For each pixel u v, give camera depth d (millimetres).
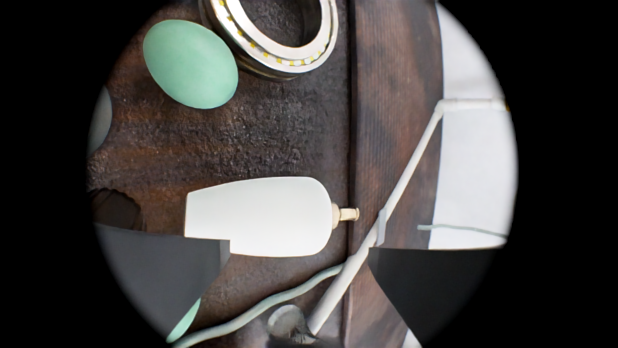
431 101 447
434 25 437
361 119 283
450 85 503
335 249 314
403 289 72
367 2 263
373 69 287
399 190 371
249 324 231
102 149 127
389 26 304
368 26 269
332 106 268
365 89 280
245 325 227
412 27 357
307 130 247
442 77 487
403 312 70
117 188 137
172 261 61
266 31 196
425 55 404
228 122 187
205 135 176
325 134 267
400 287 74
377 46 288
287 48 174
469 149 488
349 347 372
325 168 276
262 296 238
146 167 150
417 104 396
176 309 61
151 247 53
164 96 151
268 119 213
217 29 146
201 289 77
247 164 205
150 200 154
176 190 166
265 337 250
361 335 395
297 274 270
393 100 333
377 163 324
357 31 260
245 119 197
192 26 113
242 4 176
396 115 345
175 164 163
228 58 130
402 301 72
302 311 288
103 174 129
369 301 385
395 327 538
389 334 518
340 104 278
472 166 487
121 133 135
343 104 281
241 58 167
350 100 290
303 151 248
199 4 147
